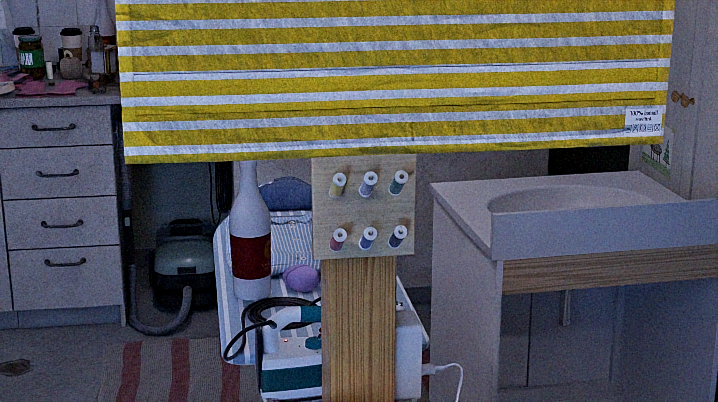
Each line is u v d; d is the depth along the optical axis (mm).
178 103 944
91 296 4023
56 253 3952
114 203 3928
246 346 1946
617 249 2620
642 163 3435
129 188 3946
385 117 979
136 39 922
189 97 944
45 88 3908
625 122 1017
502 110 992
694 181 3082
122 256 4081
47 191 3877
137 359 3830
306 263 2262
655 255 2647
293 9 934
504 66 980
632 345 3236
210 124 953
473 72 977
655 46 999
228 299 2148
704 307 2803
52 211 3902
